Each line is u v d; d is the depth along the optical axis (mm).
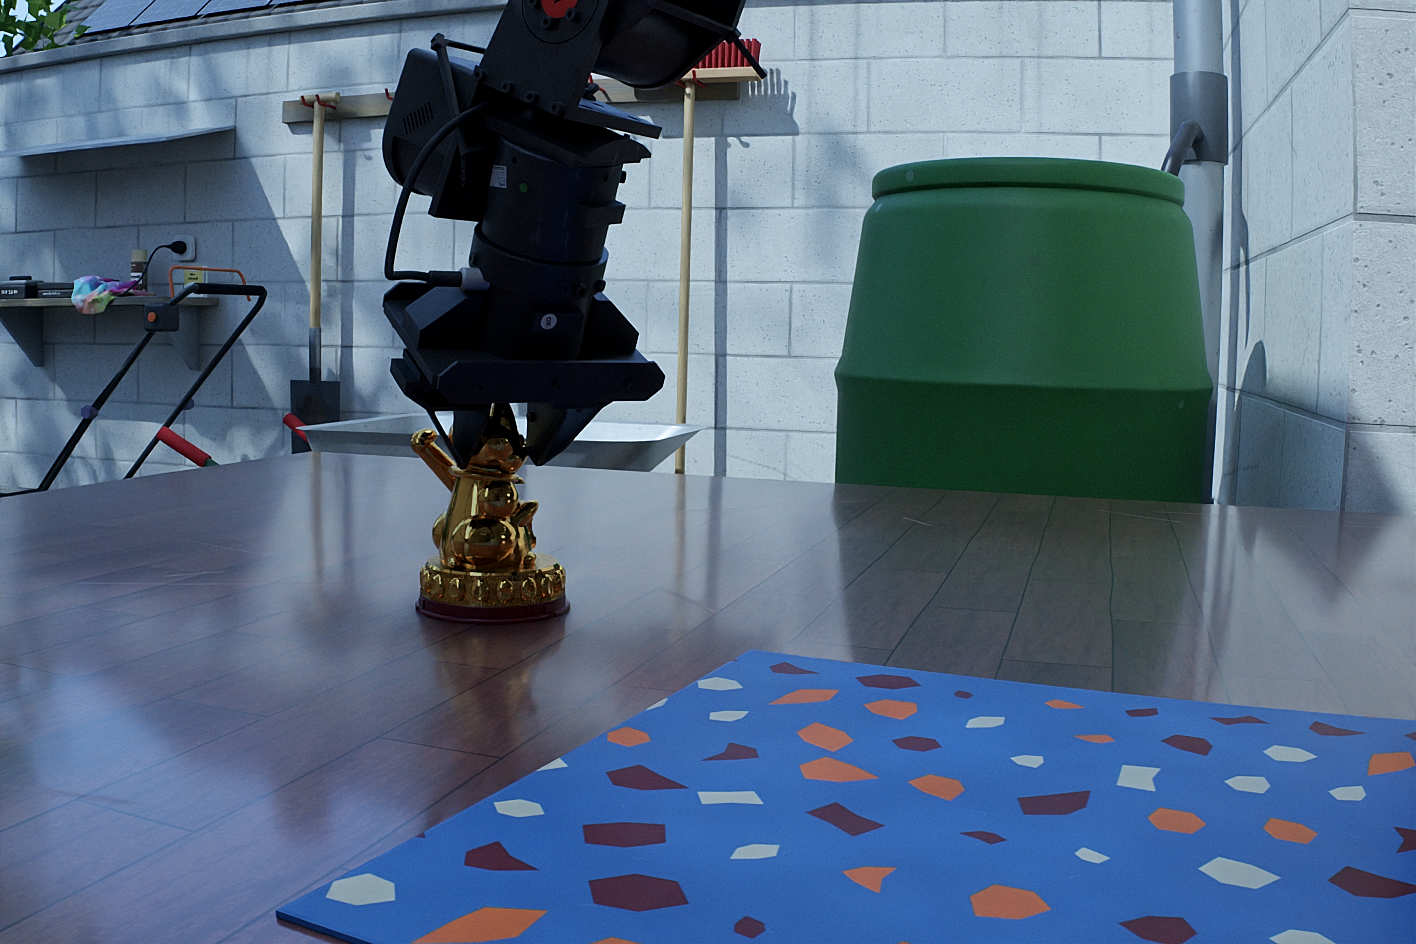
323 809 363
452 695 486
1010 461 1393
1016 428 1388
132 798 359
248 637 563
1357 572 758
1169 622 626
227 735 425
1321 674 519
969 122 3137
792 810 369
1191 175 1821
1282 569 772
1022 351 1384
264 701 467
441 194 558
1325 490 1171
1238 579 739
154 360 3969
